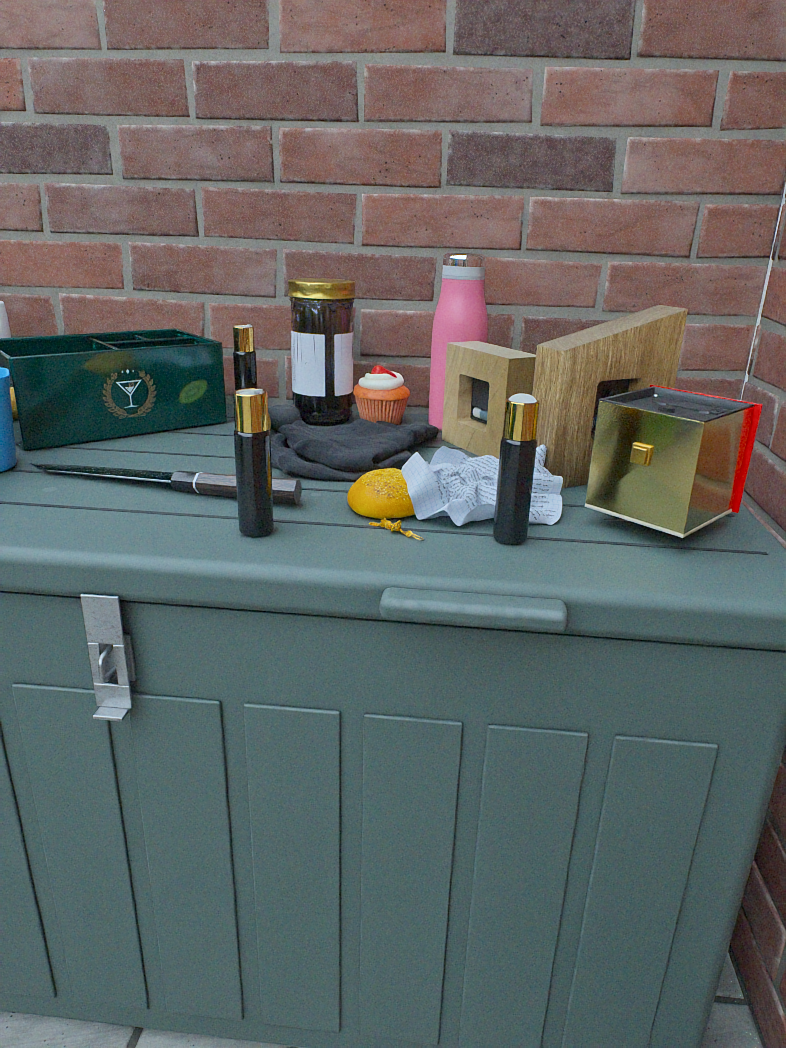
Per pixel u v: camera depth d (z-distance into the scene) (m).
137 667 0.638
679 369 1.043
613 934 0.694
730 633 0.558
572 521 0.691
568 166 0.961
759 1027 0.880
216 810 0.685
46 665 0.647
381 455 0.786
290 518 0.676
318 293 0.912
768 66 0.901
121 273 1.070
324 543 0.626
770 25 0.883
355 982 0.759
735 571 0.600
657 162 0.948
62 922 0.763
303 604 0.585
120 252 1.059
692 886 0.668
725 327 1.016
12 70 0.983
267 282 1.053
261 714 0.639
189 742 0.658
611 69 0.917
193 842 0.703
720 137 0.934
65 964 0.793
